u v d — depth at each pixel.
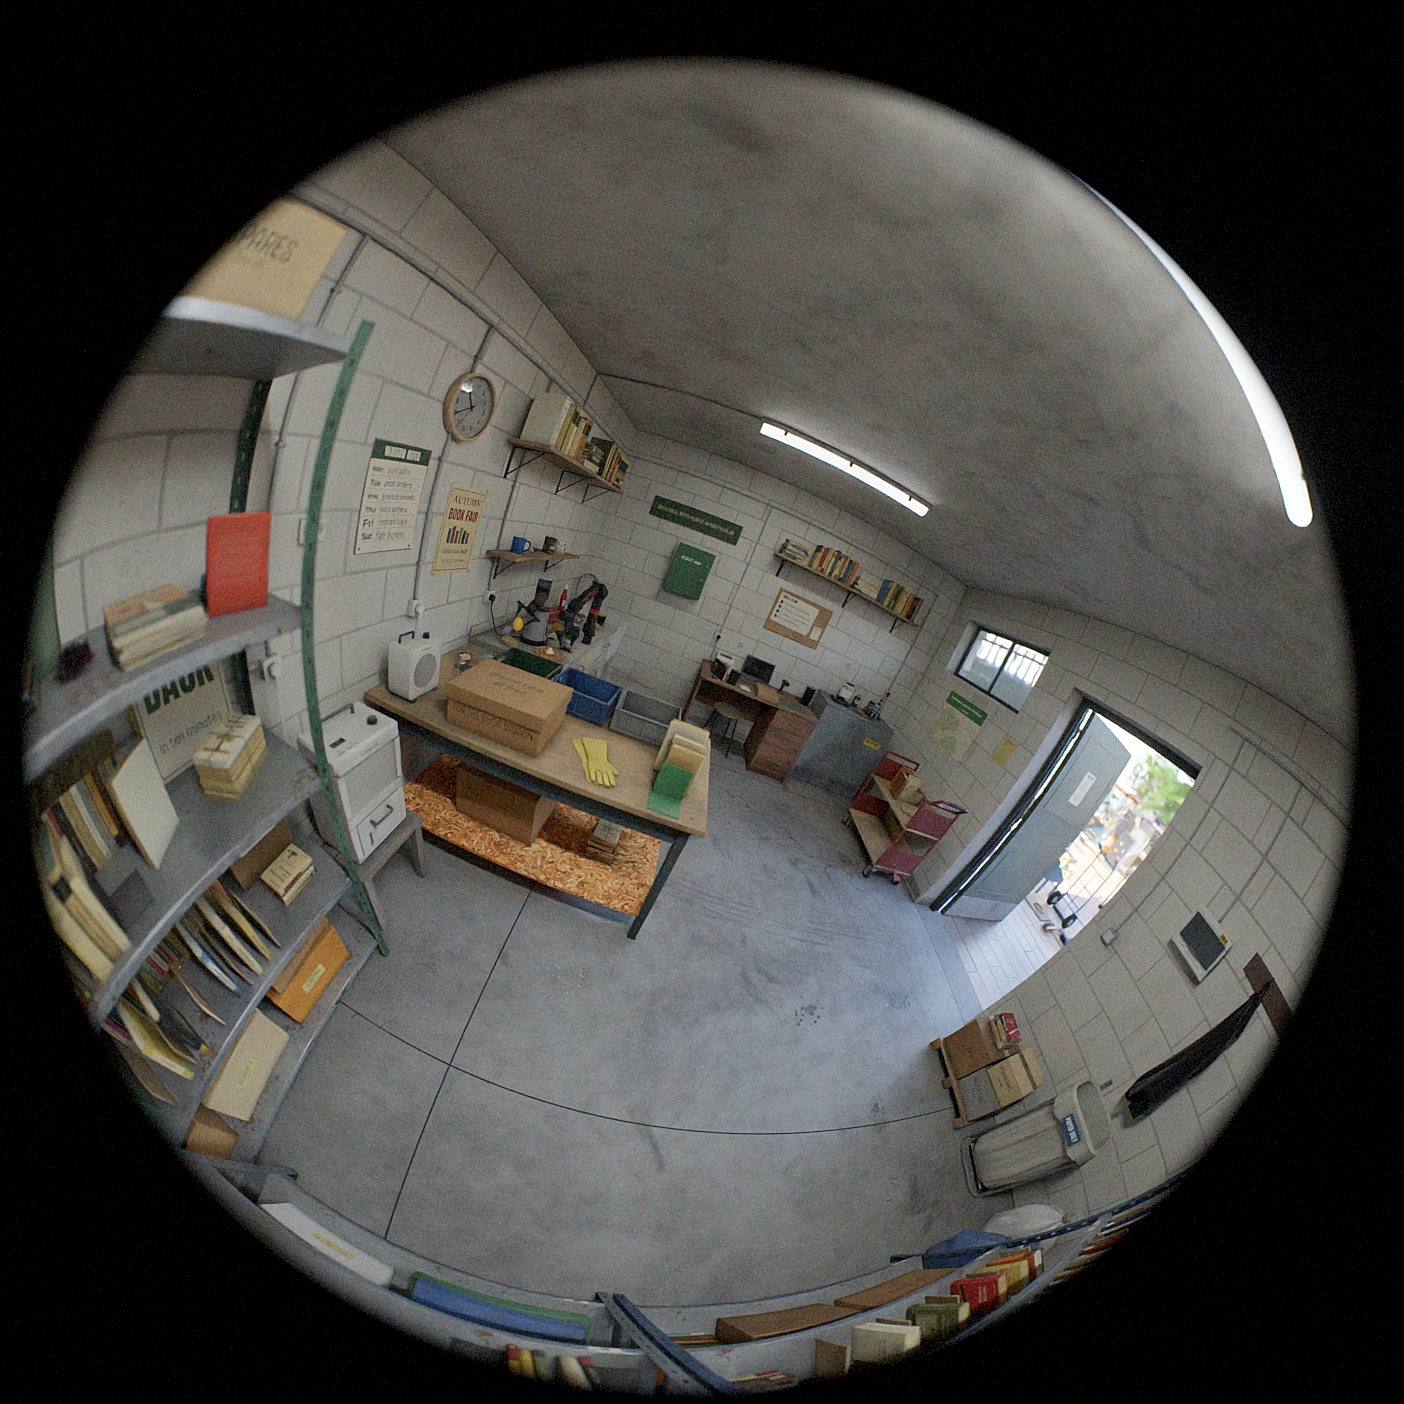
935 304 0.455
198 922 0.343
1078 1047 0.809
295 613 0.471
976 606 3.049
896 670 3.722
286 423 0.388
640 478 3.119
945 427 1.035
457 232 0.345
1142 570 0.812
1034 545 1.468
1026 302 0.263
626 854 1.909
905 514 2.348
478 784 1.577
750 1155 0.866
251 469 0.355
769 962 1.822
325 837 0.982
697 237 0.491
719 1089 1.125
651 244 0.545
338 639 0.972
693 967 1.664
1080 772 1.948
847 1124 1.022
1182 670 0.914
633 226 0.460
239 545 0.325
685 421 2.331
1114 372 0.243
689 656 3.849
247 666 0.575
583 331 1.208
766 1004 1.576
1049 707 1.969
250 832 0.433
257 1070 0.298
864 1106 1.111
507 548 1.931
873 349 0.796
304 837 0.824
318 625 0.853
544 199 0.309
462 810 1.665
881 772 3.196
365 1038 0.752
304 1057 0.490
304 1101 0.398
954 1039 1.360
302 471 0.536
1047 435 0.666
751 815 3.041
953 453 1.189
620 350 1.381
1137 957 0.771
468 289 0.592
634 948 1.653
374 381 0.575
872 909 2.466
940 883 2.563
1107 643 1.512
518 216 0.367
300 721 0.884
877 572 3.316
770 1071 1.245
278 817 0.519
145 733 0.250
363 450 0.706
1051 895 3.293
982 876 2.401
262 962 0.452
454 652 1.755
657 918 1.864
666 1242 0.480
